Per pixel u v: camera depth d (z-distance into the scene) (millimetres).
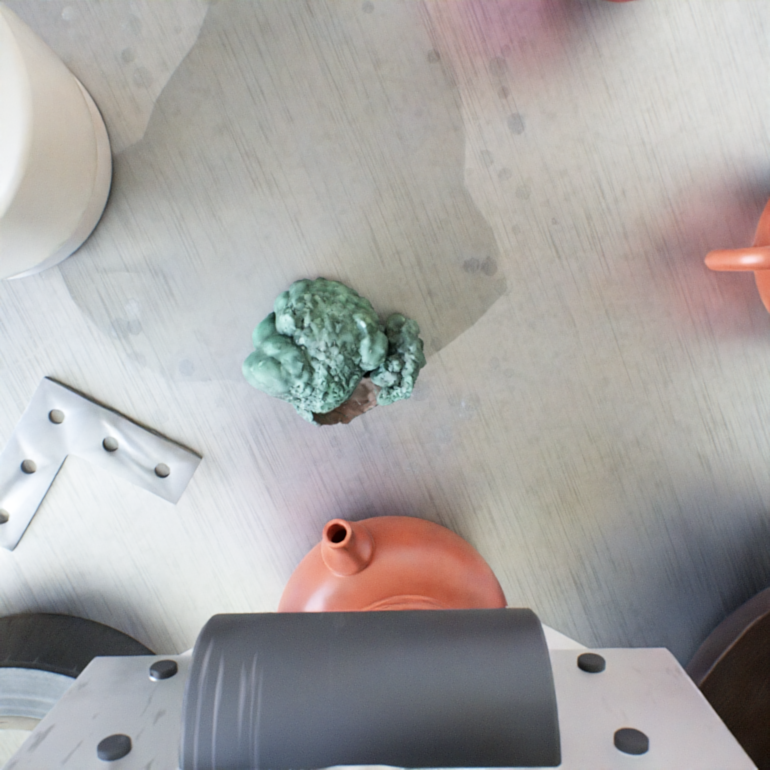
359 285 267
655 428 291
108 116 248
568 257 276
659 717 141
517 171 269
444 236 268
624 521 295
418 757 128
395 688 133
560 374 283
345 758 129
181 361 263
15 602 268
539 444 286
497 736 129
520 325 278
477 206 269
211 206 256
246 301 263
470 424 281
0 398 257
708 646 265
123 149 251
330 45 254
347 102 257
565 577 296
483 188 269
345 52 255
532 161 269
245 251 260
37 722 237
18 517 260
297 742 130
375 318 253
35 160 170
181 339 262
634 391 288
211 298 261
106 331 258
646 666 160
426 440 280
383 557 232
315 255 263
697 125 276
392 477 280
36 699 236
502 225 271
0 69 161
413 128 261
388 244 266
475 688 132
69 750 137
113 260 255
